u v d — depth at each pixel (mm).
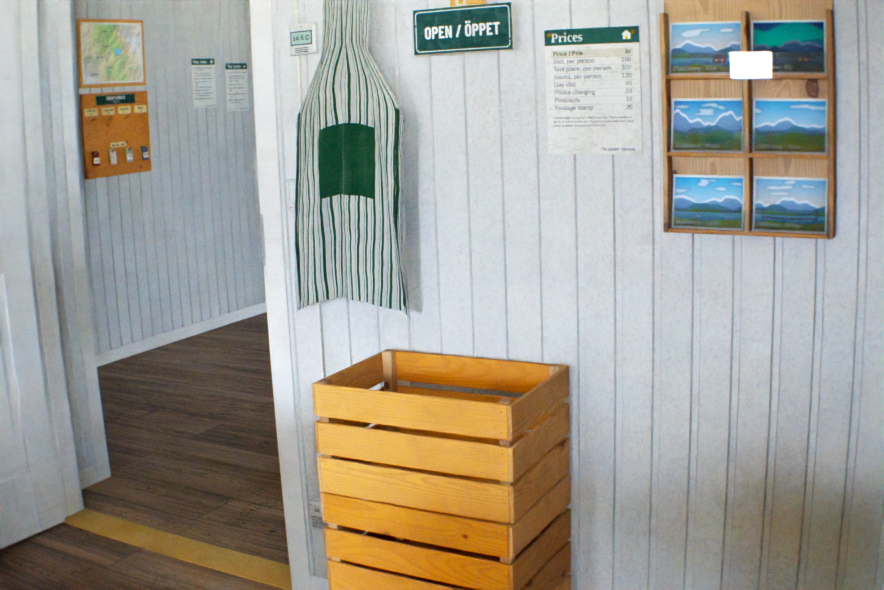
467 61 2170
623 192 2051
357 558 2129
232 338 5807
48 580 2738
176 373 5058
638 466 2146
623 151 2030
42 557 2892
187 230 5829
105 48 5119
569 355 2177
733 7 1858
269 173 2464
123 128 5285
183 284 5827
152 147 5520
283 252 2489
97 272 5212
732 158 1919
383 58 2260
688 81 1931
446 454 1974
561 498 2157
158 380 4932
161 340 5675
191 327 5899
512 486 1924
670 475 2114
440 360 2292
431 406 1969
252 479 3561
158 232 5613
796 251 1901
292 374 2549
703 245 1990
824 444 1940
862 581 1945
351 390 2049
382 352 2330
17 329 2956
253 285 6410
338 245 2352
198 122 5845
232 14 6031
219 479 3565
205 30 5827
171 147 5657
